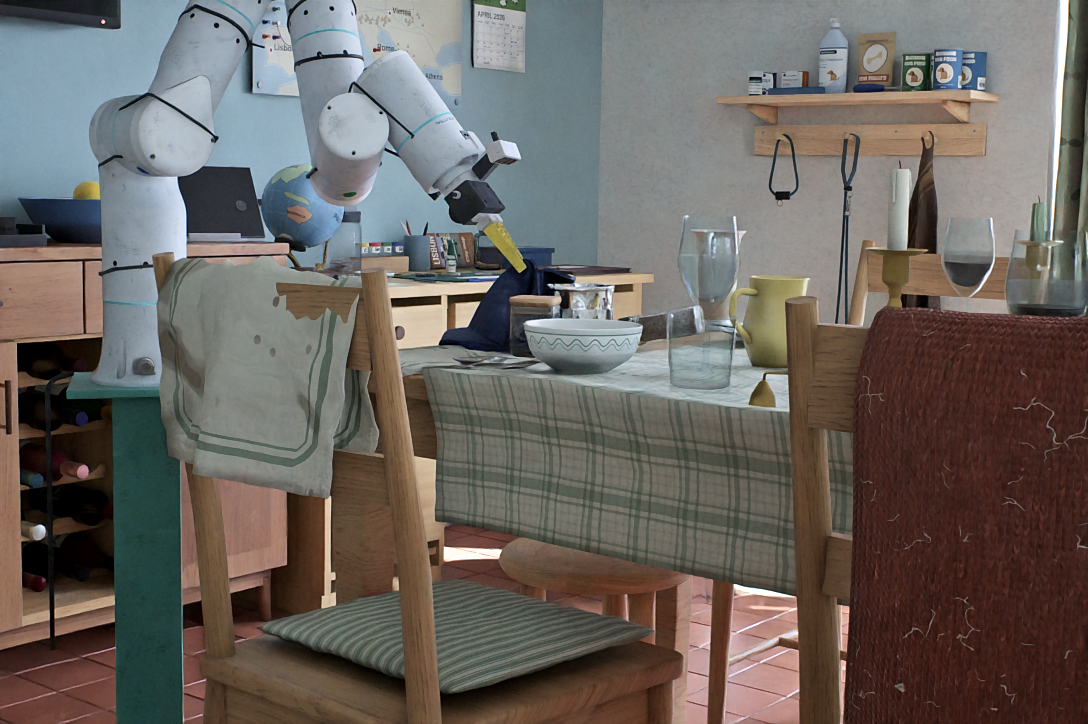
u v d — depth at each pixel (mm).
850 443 1458
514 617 1741
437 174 2161
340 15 2284
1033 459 975
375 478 1446
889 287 1640
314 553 3452
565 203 4757
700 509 1592
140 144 2147
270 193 3590
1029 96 3982
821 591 1156
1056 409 967
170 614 2318
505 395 1730
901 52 4197
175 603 2318
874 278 2832
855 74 4289
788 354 1119
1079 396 962
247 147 3745
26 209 3077
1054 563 975
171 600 2316
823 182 4380
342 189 2247
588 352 1837
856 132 4282
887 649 1048
